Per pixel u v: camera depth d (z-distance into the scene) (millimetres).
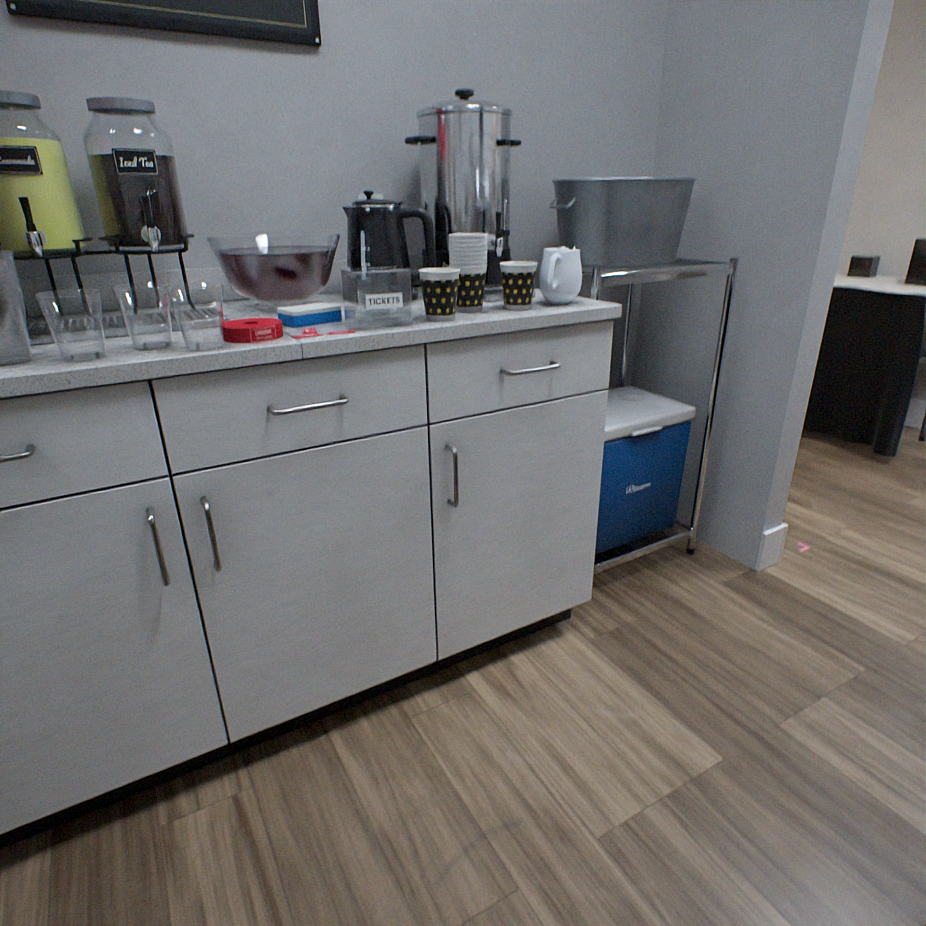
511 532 1457
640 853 1141
